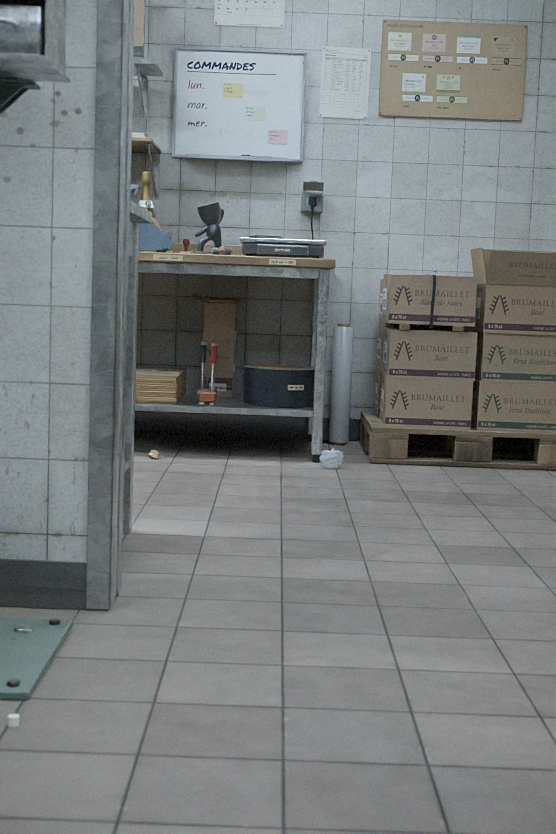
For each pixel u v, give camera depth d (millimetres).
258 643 2159
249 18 4905
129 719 1760
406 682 1974
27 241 2250
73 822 1419
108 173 2229
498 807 1505
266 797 1509
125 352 2409
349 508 3530
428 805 1503
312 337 4986
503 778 1596
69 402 2286
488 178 4986
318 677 1982
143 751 1641
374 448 4457
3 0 1860
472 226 5009
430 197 4995
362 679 1981
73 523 2314
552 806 1514
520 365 4431
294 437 5113
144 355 5076
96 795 1495
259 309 5052
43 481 2305
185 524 3204
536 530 3309
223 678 1959
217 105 4935
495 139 4966
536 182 4987
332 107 4948
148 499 3555
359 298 5046
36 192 2239
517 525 3371
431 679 1994
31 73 1849
